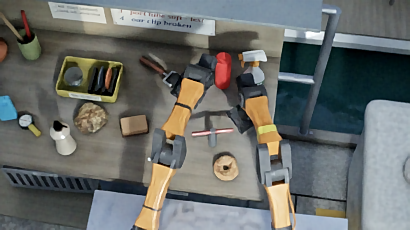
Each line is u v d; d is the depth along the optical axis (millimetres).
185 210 2013
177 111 1803
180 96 1826
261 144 1717
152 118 2216
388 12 3663
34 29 2417
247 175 2105
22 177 2727
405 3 3697
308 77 2680
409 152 2419
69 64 2328
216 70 2189
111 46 2373
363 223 2307
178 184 2090
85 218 2767
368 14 3655
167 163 1823
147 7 1481
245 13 1470
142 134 2185
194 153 2147
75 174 2128
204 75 1852
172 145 1826
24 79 2302
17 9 2327
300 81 2685
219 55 2143
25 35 2317
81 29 2380
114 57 2347
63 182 2845
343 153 3095
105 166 2124
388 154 2416
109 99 2224
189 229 1981
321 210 2946
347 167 3057
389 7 3682
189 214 2006
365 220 2302
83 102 2251
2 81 2298
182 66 2325
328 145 3118
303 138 3101
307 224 1986
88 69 2317
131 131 2155
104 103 2248
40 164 2129
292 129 3108
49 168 2122
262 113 1800
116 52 2359
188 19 2214
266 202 2970
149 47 2369
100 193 2044
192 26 2246
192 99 1823
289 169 1739
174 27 2267
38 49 2320
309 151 3103
